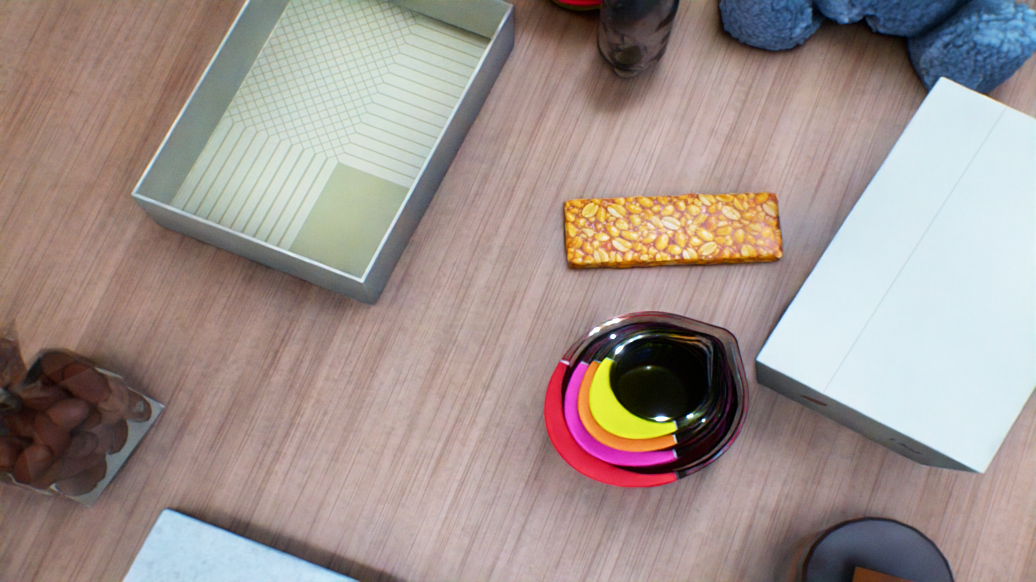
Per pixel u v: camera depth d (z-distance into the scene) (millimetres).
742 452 768
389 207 801
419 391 778
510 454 768
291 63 824
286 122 815
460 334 786
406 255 798
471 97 780
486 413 774
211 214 801
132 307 791
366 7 833
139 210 806
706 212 788
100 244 801
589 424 666
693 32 832
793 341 694
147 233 802
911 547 663
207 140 811
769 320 786
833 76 824
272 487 765
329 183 805
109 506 763
